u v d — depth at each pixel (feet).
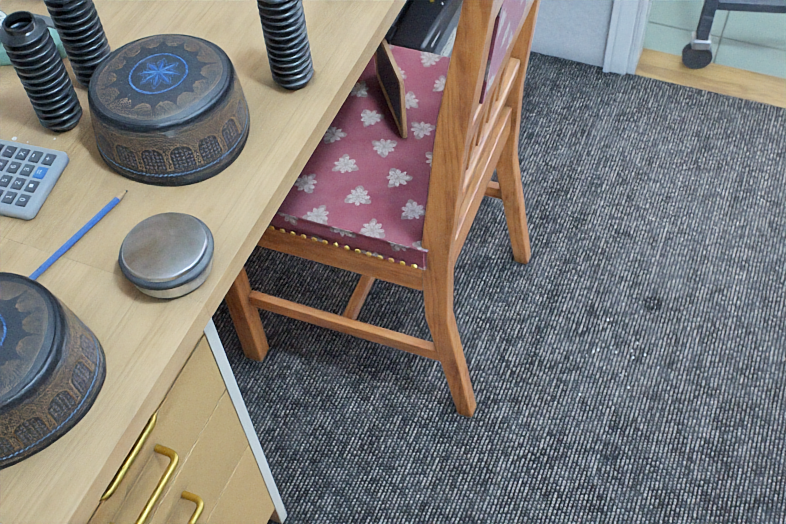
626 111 7.186
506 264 6.360
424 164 4.797
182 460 3.831
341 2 4.221
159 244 3.242
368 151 4.869
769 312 6.039
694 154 6.890
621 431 5.582
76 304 3.277
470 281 6.287
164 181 3.571
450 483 5.430
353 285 6.309
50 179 3.589
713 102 7.204
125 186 3.602
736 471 5.400
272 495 5.022
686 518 5.246
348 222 4.587
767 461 5.429
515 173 5.700
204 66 3.568
